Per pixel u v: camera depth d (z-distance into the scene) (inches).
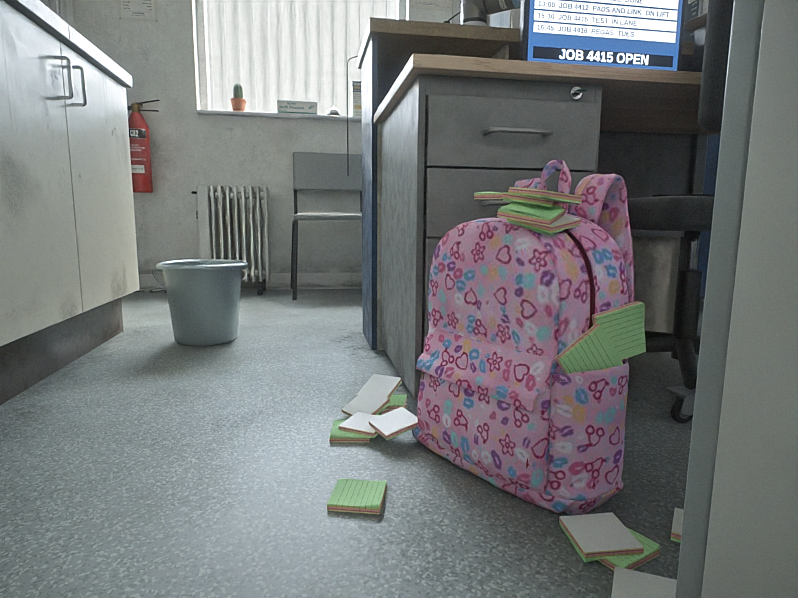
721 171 10.20
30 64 46.92
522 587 23.55
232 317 69.26
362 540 26.91
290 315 90.45
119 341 70.13
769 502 9.22
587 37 58.46
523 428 28.99
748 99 9.55
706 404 10.70
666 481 33.35
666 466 35.42
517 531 27.81
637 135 65.96
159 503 30.24
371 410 42.87
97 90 61.95
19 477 33.12
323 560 25.30
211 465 34.97
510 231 29.94
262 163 119.24
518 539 27.11
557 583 23.83
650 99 48.59
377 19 59.59
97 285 60.91
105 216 63.70
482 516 29.20
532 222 28.39
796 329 8.65
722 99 37.86
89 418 43.01
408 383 47.24
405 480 33.18
